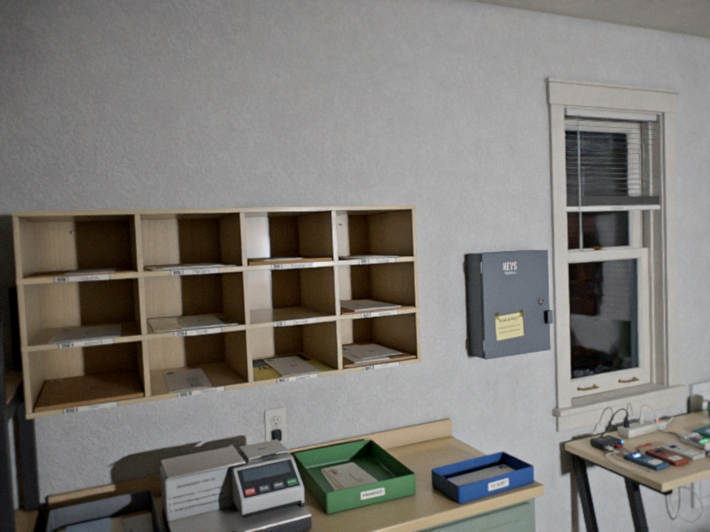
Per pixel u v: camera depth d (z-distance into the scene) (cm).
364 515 150.8
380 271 186.5
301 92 183.7
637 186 260.3
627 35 240.9
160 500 164.8
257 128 178.3
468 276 210.4
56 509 148.6
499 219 216.7
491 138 214.2
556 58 225.7
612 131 254.9
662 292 254.3
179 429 171.2
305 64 184.0
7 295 152.3
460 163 208.9
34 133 153.8
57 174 156.3
